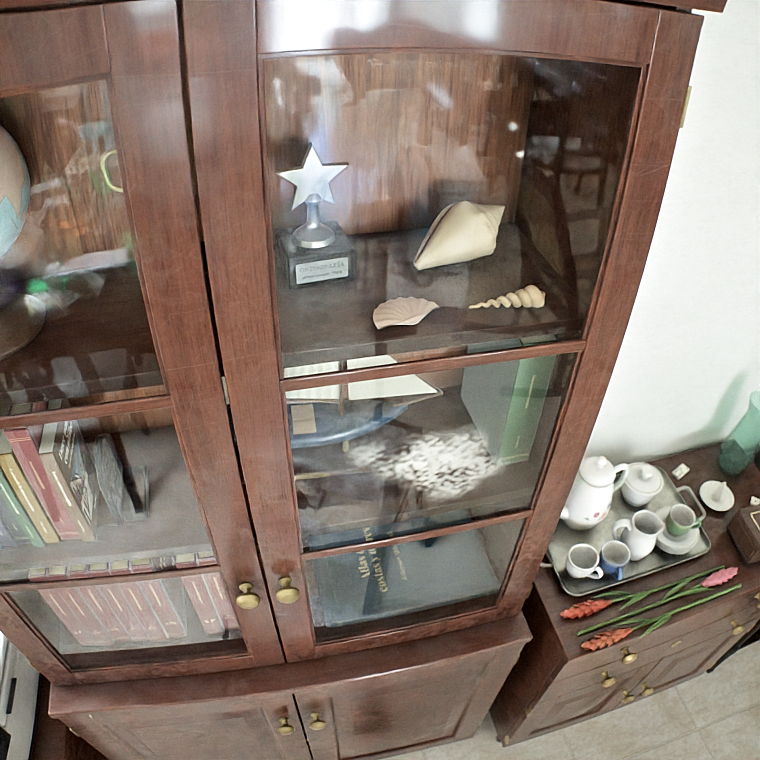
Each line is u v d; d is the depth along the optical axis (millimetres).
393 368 635
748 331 1243
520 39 440
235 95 421
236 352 573
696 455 1443
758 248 1085
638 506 1315
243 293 534
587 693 1328
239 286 529
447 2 409
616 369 1201
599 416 1285
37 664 873
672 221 991
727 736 1570
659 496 1336
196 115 423
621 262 614
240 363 582
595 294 640
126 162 431
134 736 1045
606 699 1452
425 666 1042
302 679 1005
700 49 785
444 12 414
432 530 848
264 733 1159
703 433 1456
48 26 349
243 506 715
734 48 794
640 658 1233
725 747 1545
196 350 560
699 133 884
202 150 443
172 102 411
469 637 1081
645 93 492
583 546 1177
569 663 1050
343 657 1044
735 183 967
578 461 823
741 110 870
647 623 1074
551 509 886
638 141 524
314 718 1103
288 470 693
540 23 433
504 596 1041
